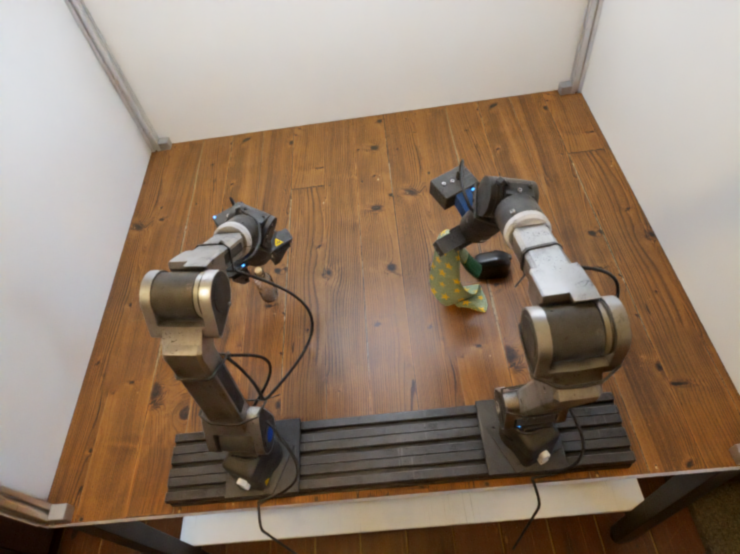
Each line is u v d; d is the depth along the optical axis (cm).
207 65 137.8
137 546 117.7
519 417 74.5
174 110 148.3
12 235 95.5
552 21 132.9
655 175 111.6
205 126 153.2
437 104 151.1
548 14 131.4
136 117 146.6
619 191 123.4
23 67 103.8
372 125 150.3
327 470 89.1
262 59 137.2
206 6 125.6
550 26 134.0
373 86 145.3
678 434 89.1
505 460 85.8
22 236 98.0
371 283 116.6
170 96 144.7
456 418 92.4
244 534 142.0
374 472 88.6
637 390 94.6
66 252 110.4
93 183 123.5
